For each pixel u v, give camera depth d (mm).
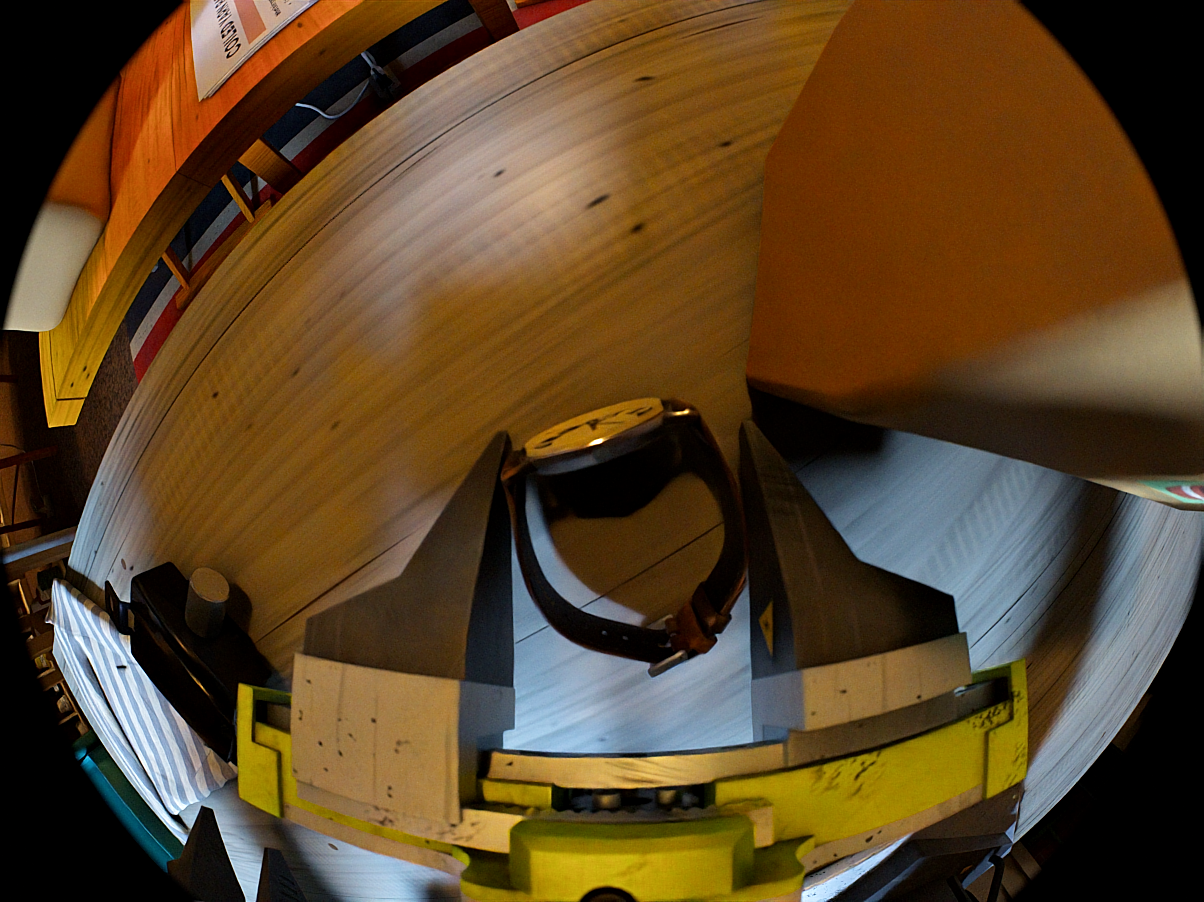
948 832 131
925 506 126
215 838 96
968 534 126
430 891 154
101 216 96
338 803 59
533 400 127
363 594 84
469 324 125
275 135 817
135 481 136
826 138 68
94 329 118
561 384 126
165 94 97
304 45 97
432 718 68
